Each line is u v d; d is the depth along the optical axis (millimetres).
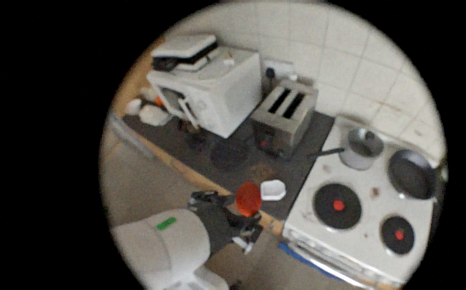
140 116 849
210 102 535
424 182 577
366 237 503
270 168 638
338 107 728
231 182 612
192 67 539
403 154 628
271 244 1311
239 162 657
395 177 595
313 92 586
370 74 535
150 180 1654
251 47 694
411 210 538
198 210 179
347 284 1128
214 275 160
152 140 743
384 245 482
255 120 525
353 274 820
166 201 1527
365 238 502
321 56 579
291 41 587
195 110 643
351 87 618
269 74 711
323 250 546
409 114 561
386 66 480
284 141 542
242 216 259
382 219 530
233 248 1302
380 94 573
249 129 748
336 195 575
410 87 482
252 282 1169
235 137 703
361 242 497
